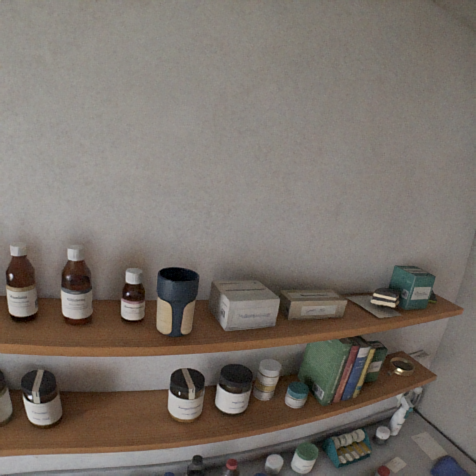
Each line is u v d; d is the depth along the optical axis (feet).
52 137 1.910
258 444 3.418
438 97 2.991
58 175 1.994
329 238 2.915
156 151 2.193
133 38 1.906
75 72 1.841
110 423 2.185
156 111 2.114
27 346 1.577
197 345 1.962
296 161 2.590
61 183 2.016
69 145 1.968
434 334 4.128
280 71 2.333
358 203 2.931
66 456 2.561
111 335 1.887
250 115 2.354
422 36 2.714
